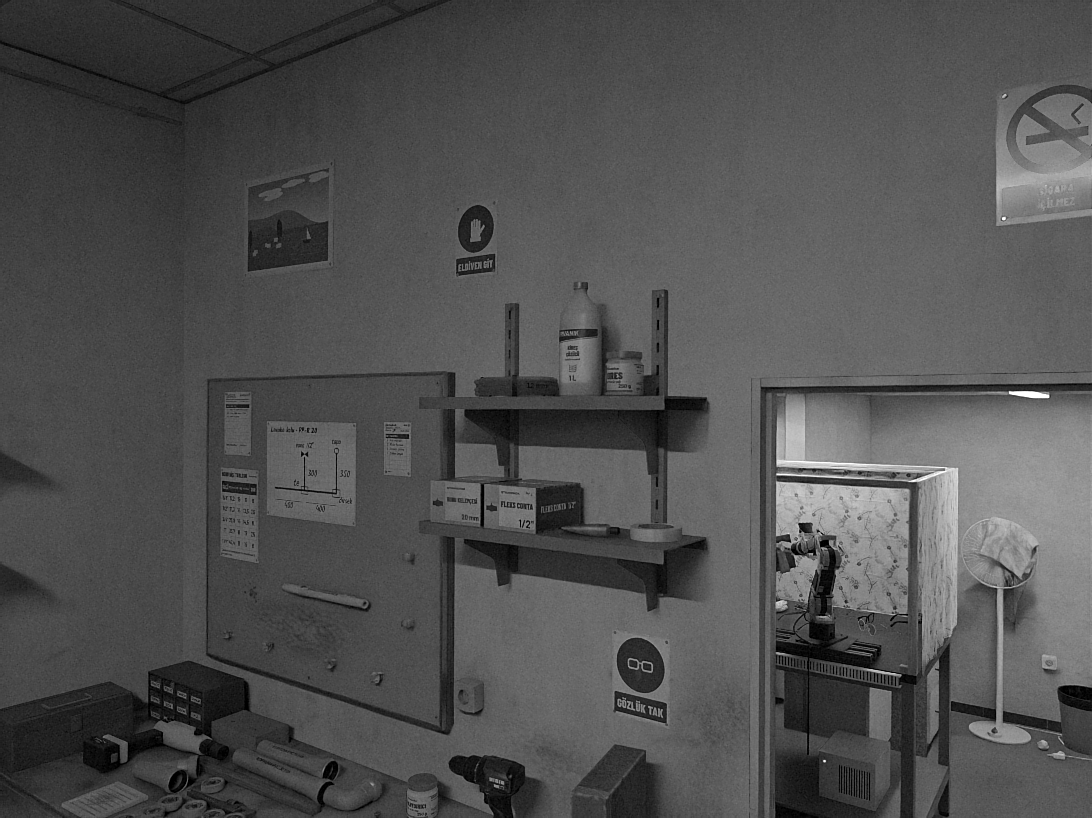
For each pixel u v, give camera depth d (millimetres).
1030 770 4119
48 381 2552
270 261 2622
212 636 2733
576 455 1929
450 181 2166
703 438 1739
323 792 2158
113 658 2722
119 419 2734
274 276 2612
